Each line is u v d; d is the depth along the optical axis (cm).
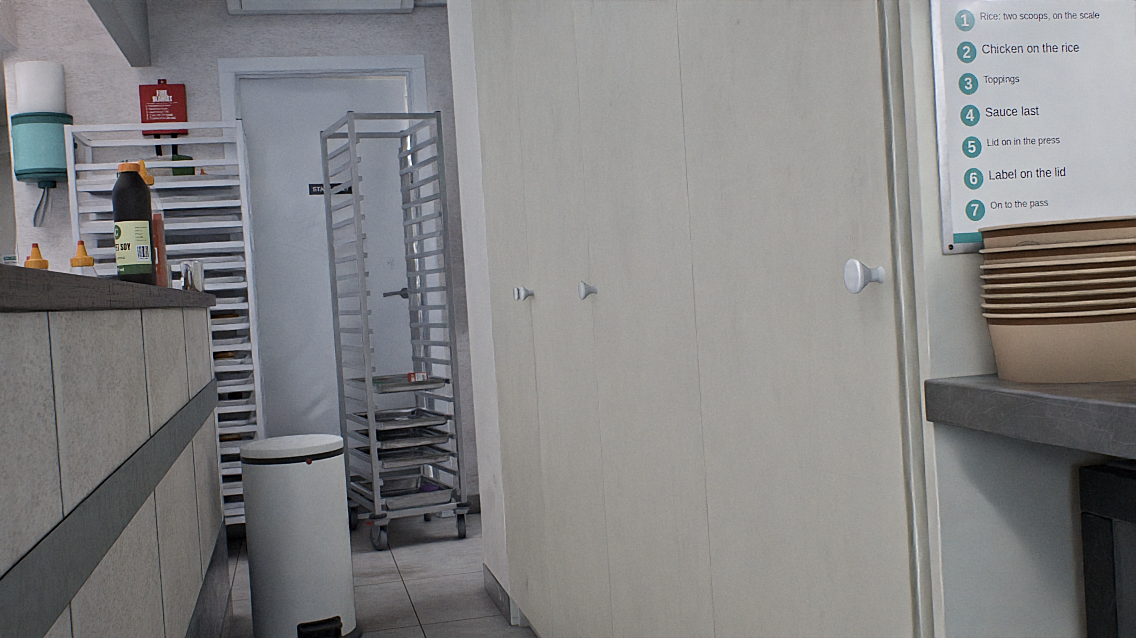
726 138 157.0
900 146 114.4
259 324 512.0
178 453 250.9
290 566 342.0
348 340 539.6
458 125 390.8
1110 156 114.4
